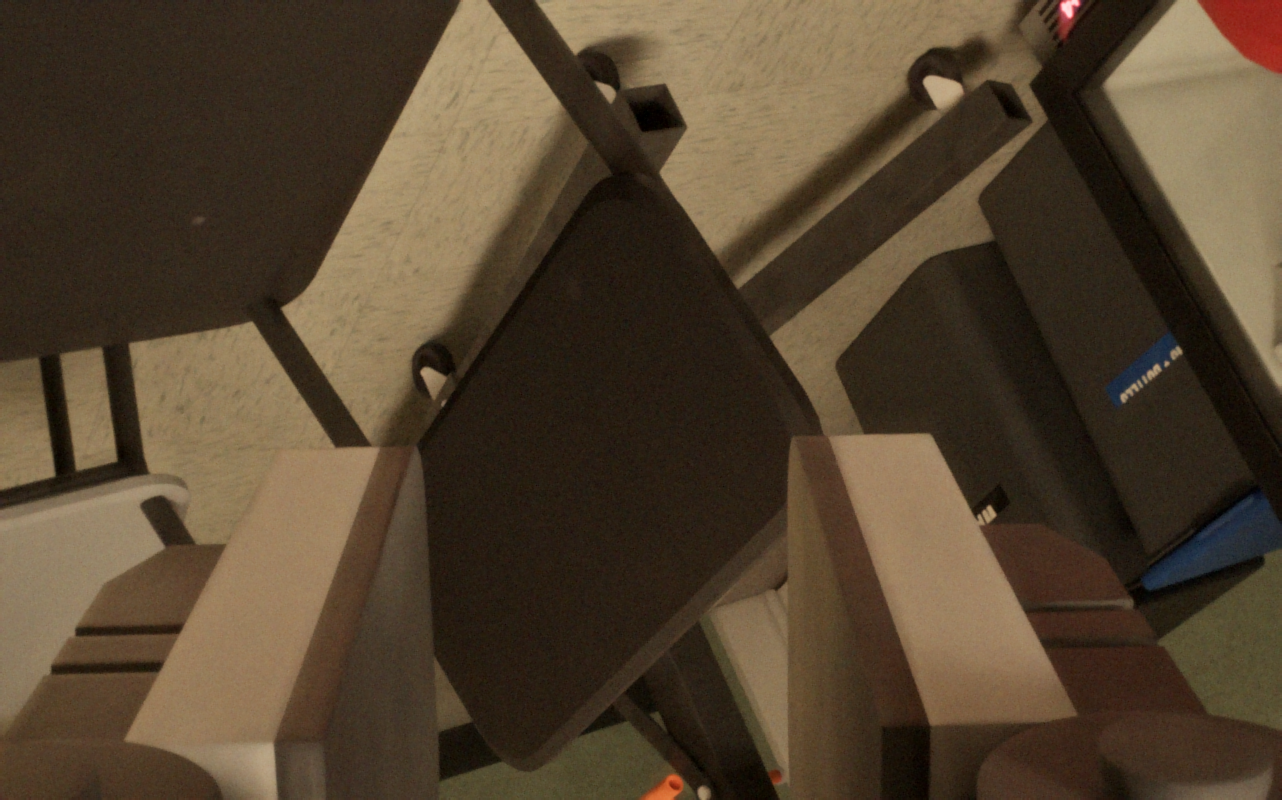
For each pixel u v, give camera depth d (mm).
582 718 1206
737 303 993
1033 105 2771
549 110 2237
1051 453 2982
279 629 77
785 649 4482
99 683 83
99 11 1022
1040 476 2972
